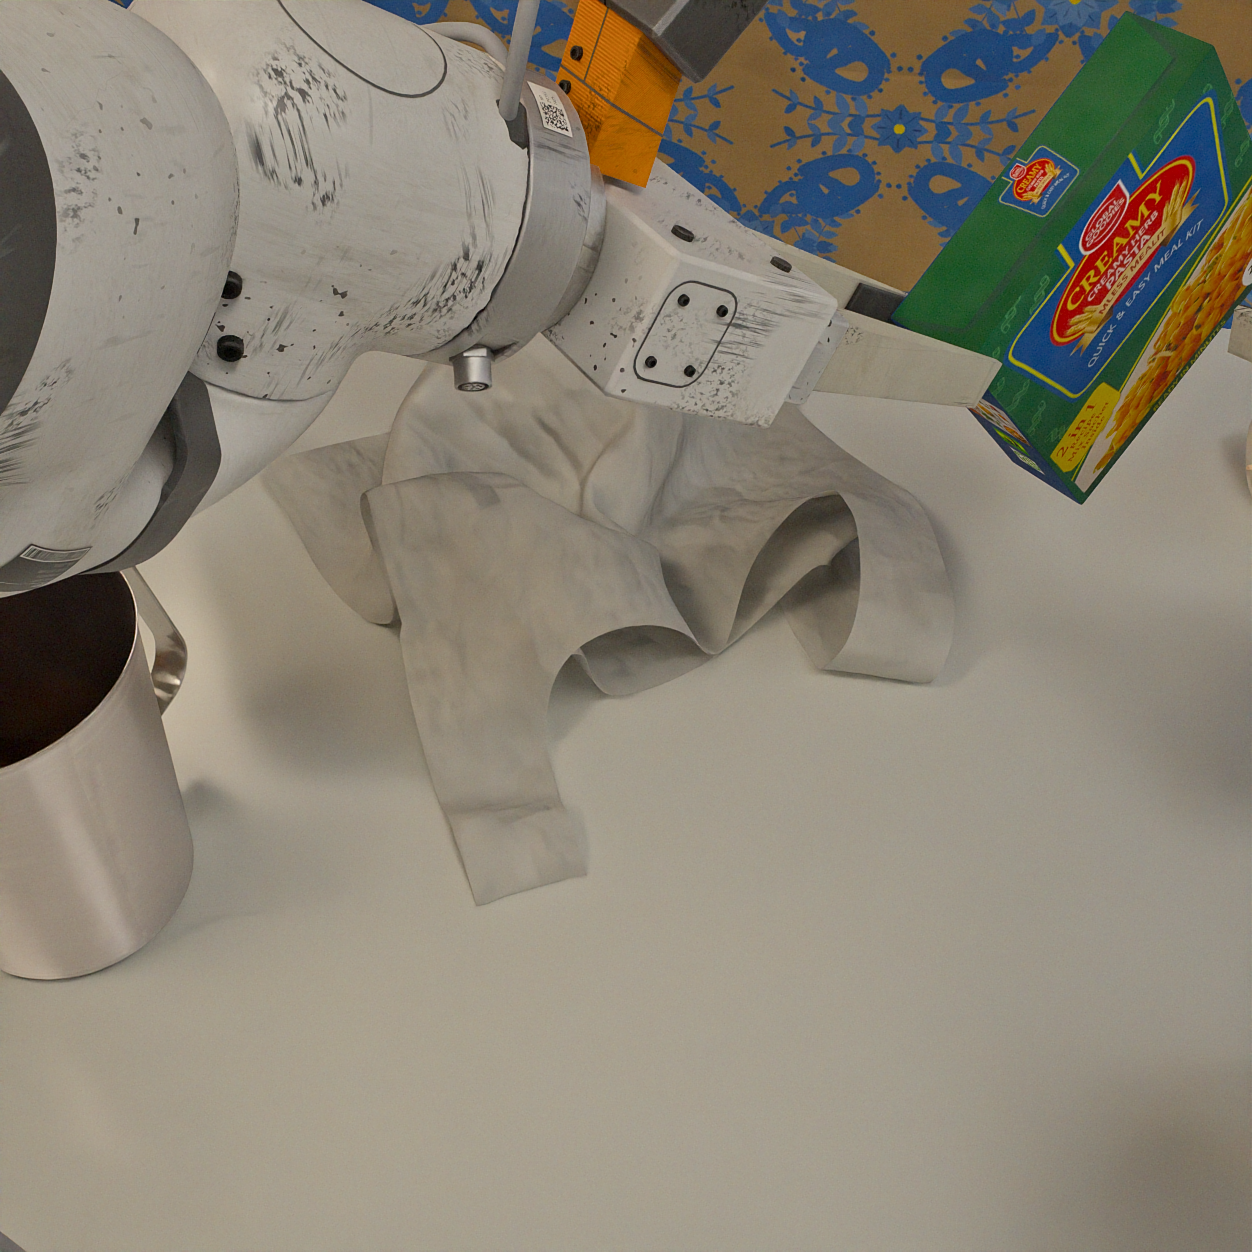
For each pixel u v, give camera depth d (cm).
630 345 41.9
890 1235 68.9
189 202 29.3
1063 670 88.9
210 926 80.0
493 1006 76.6
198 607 94.1
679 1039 75.2
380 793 85.0
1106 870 80.4
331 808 84.4
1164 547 94.8
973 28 96.4
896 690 88.4
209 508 99.5
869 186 105.5
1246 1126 71.5
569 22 101.4
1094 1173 70.4
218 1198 70.9
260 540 97.6
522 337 41.7
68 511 31.8
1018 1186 70.1
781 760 85.5
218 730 88.1
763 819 83.1
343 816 84.1
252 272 36.4
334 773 85.9
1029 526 96.3
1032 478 98.9
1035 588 93.0
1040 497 97.8
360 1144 72.3
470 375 41.8
